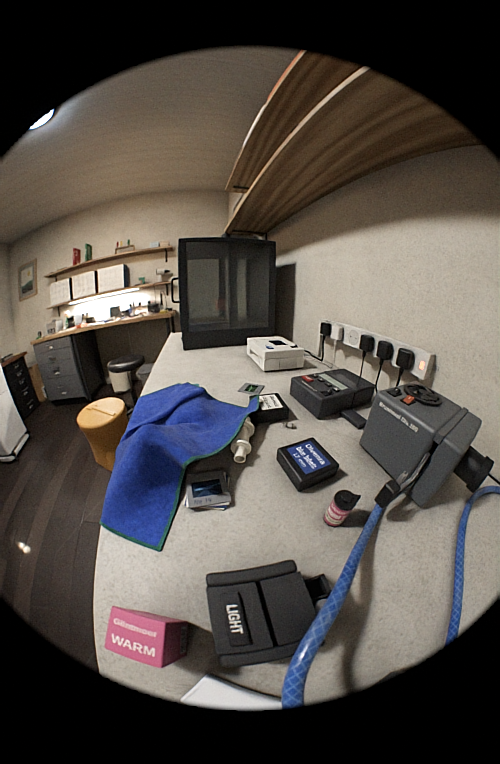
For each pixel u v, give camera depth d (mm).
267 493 214
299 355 574
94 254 1584
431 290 262
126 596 77
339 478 226
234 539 157
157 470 200
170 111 357
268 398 382
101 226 1458
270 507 195
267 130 329
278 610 62
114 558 111
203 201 1722
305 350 767
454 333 232
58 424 1351
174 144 735
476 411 194
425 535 115
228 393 451
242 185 794
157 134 560
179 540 150
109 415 965
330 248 537
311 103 158
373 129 108
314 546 144
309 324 756
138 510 169
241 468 252
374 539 136
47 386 1481
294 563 95
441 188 129
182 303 704
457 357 233
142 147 659
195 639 54
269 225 846
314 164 294
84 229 1380
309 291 714
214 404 396
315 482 215
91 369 1896
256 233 984
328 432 318
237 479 234
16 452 804
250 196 525
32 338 1609
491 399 162
